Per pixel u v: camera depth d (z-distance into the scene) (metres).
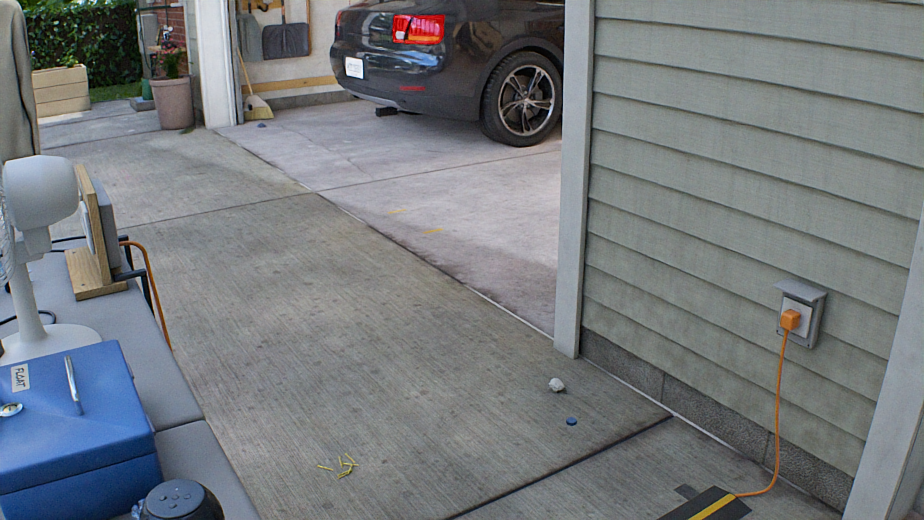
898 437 1.504
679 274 2.073
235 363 2.508
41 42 9.080
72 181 0.959
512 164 5.068
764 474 1.897
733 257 1.891
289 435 2.112
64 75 7.559
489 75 5.255
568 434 2.114
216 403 2.265
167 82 6.257
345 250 3.536
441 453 2.036
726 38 1.756
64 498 0.682
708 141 1.875
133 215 4.103
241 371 2.457
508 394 2.325
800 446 1.790
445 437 2.109
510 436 2.110
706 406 2.091
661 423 2.154
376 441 2.090
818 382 1.724
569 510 1.801
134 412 0.751
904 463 1.501
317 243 3.630
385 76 5.264
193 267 3.343
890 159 1.438
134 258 3.456
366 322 2.811
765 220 1.780
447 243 3.615
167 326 2.770
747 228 1.831
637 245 2.184
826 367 1.687
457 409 2.247
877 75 1.427
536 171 4.890
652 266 2.160
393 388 2.363
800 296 1.630
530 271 3.275
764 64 1.671
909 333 1.445
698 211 1.963
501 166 5.017
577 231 2.366
